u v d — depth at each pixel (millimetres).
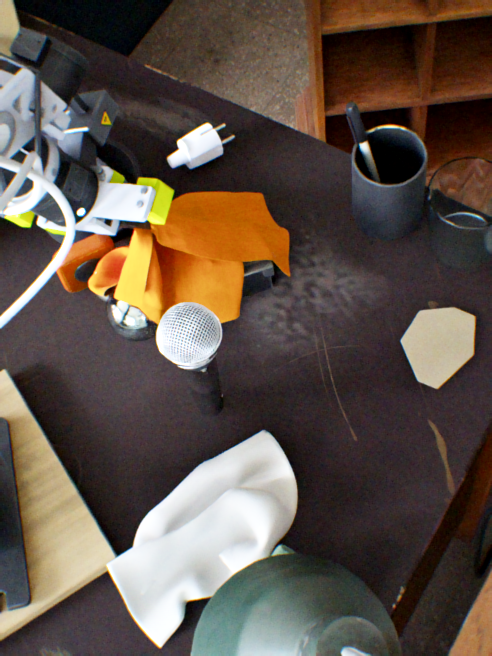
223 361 1040
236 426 1008
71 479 982
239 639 560
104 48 1236
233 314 1029
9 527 956
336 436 994
